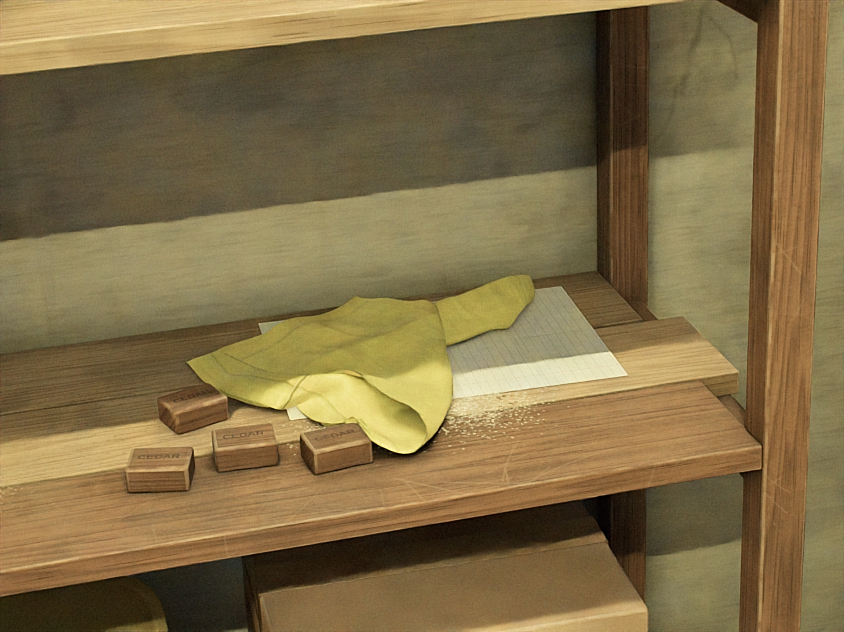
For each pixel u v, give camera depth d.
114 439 1.522
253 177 1.696
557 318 1.708
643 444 1.473
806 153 1.369
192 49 1.225
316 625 1.559
